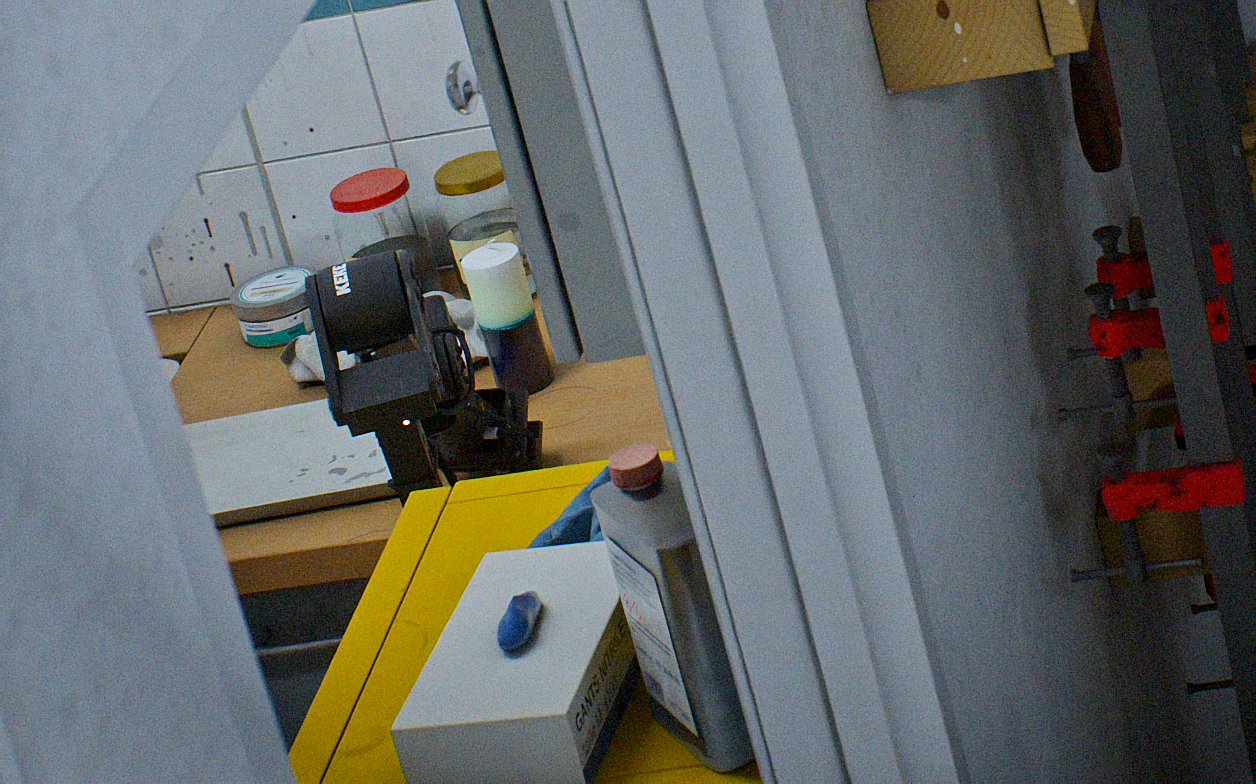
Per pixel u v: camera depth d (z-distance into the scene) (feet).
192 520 3.417
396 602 8.722
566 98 7.326
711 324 6.387
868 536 6.498
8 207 3.140
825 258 6.312
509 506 9.038
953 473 7.100
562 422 11.748
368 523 11.398
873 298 6.634
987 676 7.094
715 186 6.246
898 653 6.577
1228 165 8.598
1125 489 7.549
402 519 9.123
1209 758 10.010
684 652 7.578
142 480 3.320
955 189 7.640
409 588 8.760
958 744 6.712
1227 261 7.947
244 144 13.082
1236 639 7.666
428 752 7.751
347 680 8.422
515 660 7.900
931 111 7.519
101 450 3.244
